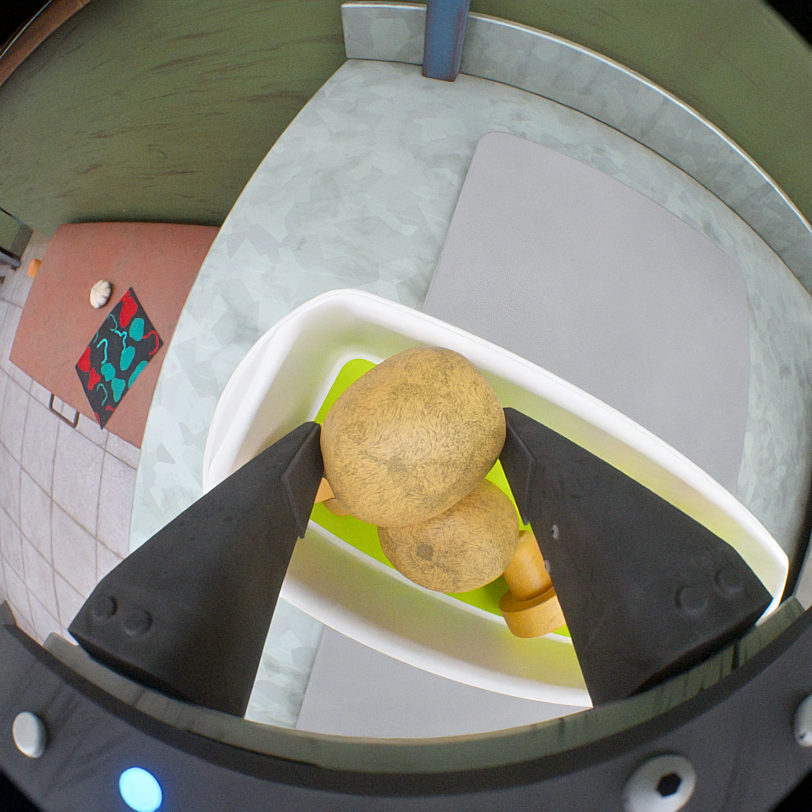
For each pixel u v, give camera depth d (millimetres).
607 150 170
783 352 162
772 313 164
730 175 140
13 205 407
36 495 955
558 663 110
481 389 77
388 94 170
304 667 142
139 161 346
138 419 506
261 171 163
